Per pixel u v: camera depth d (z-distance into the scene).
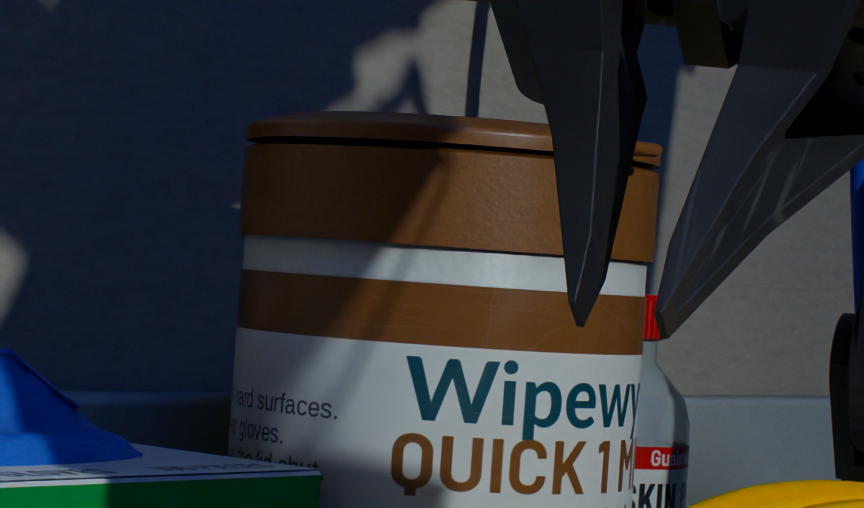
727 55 0.524
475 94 0.966
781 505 0.608
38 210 0.793
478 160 0.702
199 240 0.851
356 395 0.707
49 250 0.798
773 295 1.148
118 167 0.820
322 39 0.895
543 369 0.710
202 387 0.856
